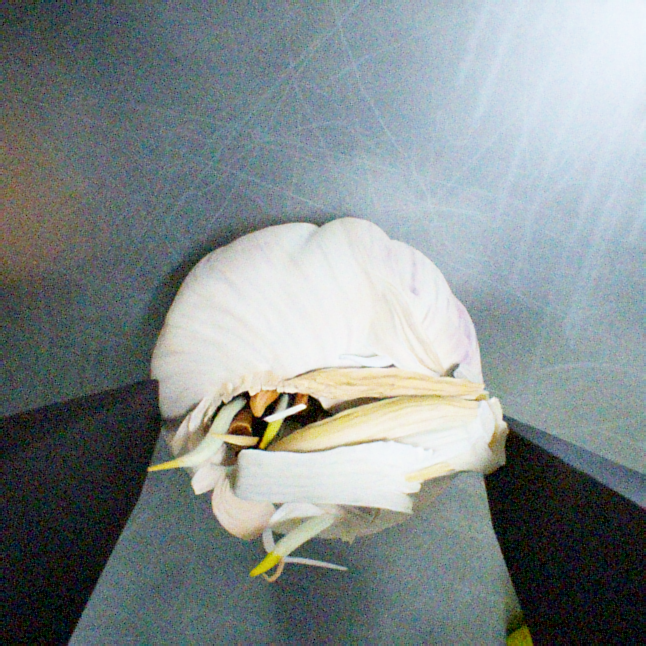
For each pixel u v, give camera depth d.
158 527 0.172
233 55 0.111
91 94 0.119
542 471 0.088
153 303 0.139
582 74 0.103
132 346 0.145
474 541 0.155
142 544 0.177
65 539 0.075
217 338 0.098
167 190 0.126
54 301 0.143
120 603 0.193
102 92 0.118
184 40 0.111
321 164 0.118
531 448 0.092
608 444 0.136
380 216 0.121
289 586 0.174
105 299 0.140
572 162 0.110
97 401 0.087
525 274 0.122
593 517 0.075
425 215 0.120
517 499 0.095
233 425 0.099
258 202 0.124
